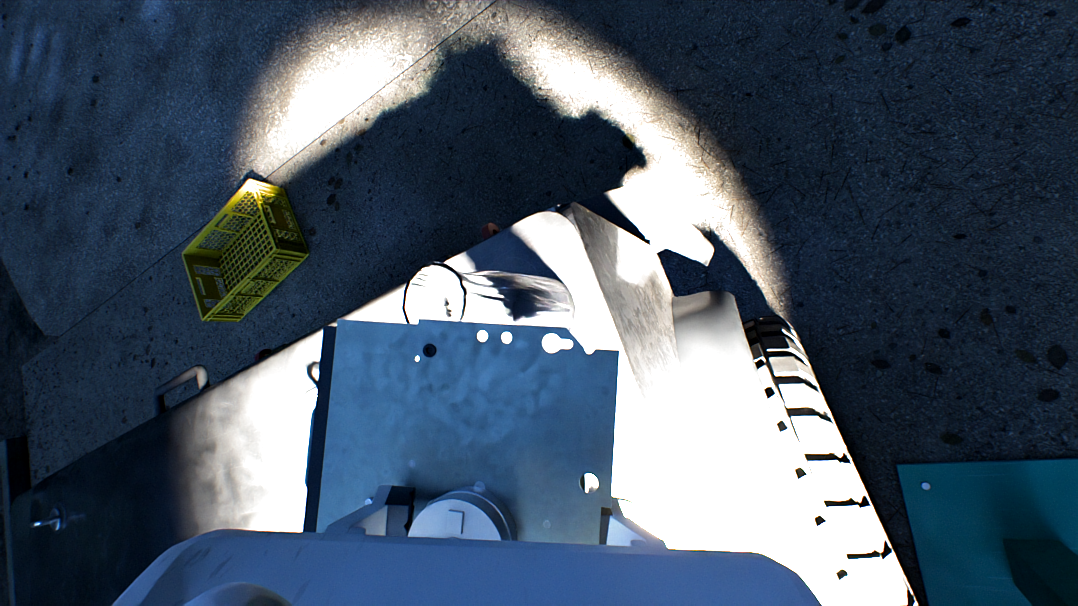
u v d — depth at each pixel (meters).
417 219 2.086
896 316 1.327
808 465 0.722
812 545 0.583
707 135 1.580
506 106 1.928
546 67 1.860
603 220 0.711
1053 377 1.182
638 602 0.149
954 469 1.241
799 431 0.742
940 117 1.315
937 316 1.288
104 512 0.917
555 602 0.146
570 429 0.211
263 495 0.717
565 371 0.214
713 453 0.656
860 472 1.235
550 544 0.172
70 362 3.341
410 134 2.137
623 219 0.994
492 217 1.920
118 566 0.866
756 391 0.691
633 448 0.544
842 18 1.434
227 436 0.777
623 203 0.997
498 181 1.920
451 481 0.220
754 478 0.625
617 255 0.700
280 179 2.502
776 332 0.926
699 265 1.563
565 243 0.598
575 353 0.214
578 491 0.208
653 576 0.161
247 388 0.769
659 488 0.529
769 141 1.497
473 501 0.201
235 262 2.609
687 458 0.600
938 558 1.243
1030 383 1.199
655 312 0.757
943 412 1.269
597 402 0.210
